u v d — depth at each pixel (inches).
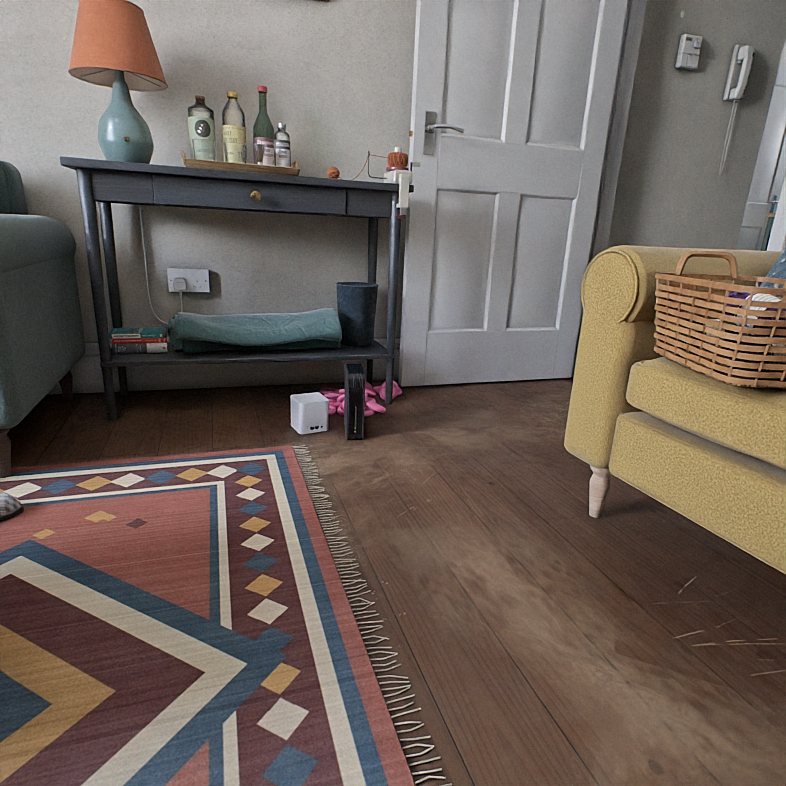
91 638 33.93
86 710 29.03
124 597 37.67
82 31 61.50
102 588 38.49
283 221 83.88
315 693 30.63
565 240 94.19
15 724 28.12
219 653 33.15
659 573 43.68
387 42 81.15
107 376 69.12
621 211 102.11
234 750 27.16
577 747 28.46
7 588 38.12
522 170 87.36
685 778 27.17
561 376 101.95
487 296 92.23
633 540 48.29
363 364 94.02
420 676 32.42
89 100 72.06
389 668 32.75
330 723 28.84
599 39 85.26
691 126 101.44
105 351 68.18
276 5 75.45
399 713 29.90
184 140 76.68
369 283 86.96
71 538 44.27
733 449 35.69
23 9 67.49
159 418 72.47
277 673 31.87
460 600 39.26
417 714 29.89
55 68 70.04
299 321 78.77
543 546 46.64
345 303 82.62
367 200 72.97
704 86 99.84
